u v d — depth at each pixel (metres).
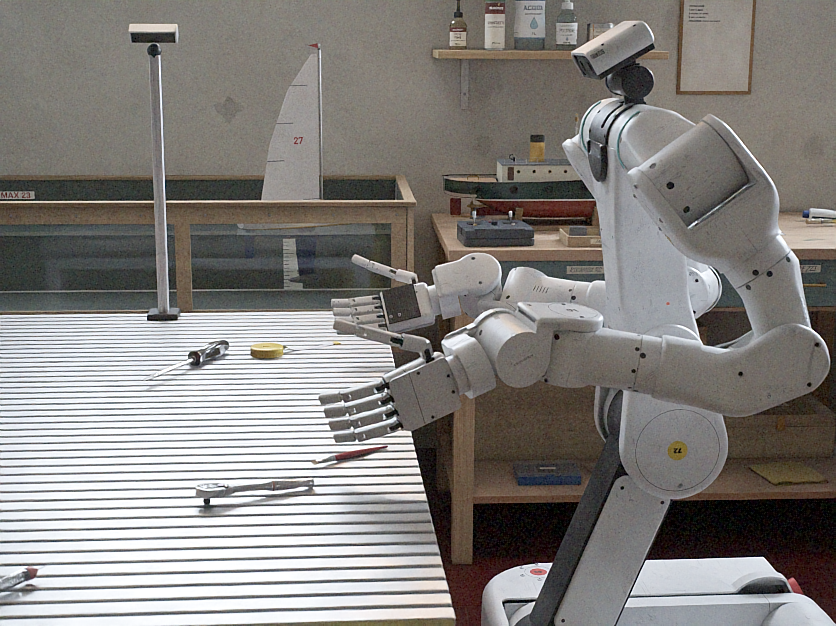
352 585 1.338
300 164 3.176
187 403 1.985
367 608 1.292
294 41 3.513
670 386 1.661
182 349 2.318
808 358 1.614
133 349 2.317
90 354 2.280
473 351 1.648
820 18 3.575
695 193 1.653
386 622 1.261
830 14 3.574
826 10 3.571
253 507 1.555
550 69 3.565
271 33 3.506
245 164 3.576
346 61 3.532
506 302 2.202
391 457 1.739
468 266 2.228
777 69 3.598
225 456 1.740
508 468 3.391
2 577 1.358
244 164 3.576
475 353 1.646
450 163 3.605
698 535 3.418
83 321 2.536
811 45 3.589
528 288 2.207
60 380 2.111
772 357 1.620
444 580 1.361
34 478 1.651
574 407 3.437
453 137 3.590
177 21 3.486
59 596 1.309
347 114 3.562
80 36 3.481
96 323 2.520
